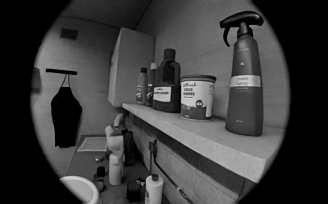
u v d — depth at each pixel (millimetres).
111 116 1726
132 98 909
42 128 1282
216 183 381
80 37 1497
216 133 203
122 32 862
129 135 998
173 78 529
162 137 759
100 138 1492
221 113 405
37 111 1253
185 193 516
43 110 1296
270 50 270
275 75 261
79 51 1501
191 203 433
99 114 1646
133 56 908
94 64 1603
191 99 318
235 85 214
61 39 1378
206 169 430
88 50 1557
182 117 343
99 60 1633
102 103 1665
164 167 708
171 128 259
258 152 120
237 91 208
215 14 444
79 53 1503
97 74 1626
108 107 1705
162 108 485
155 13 1050
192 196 474
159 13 965
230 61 385
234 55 226
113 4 1243
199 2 529
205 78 308
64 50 1408
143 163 1035
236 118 202
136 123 1306
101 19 1532
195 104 313
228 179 344
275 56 258
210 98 318
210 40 467
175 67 484
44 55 1280
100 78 1646
